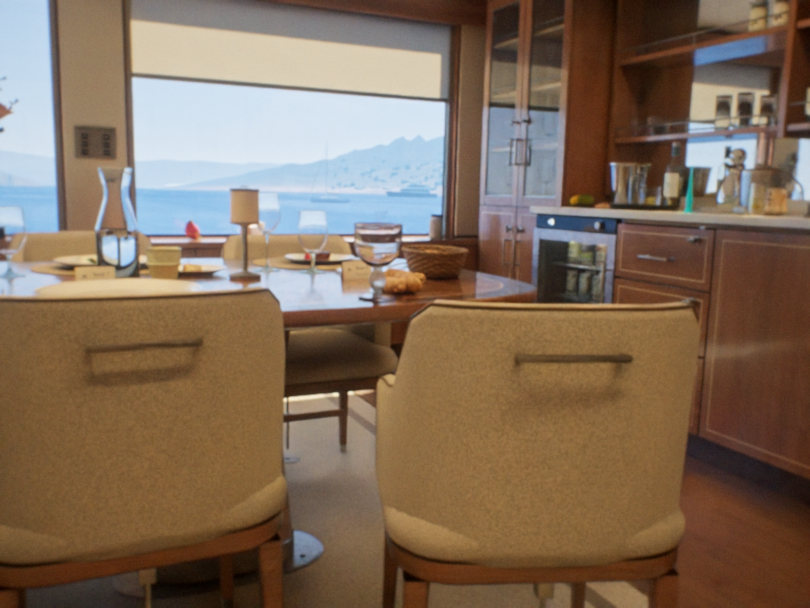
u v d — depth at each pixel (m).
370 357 2.258
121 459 1.108
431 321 1.074
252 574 1.868
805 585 1.885
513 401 1.075
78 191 3.654
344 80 4.216
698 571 1.944
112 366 1.073
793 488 2.426
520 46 3.912
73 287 1.482
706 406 2.657
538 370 1.065
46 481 1.080
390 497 1.209
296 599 1.768
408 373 1.118
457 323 1.058
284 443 2.854
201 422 1.150
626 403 1.092
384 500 1.250
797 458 2.336
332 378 2.200
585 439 1.096
